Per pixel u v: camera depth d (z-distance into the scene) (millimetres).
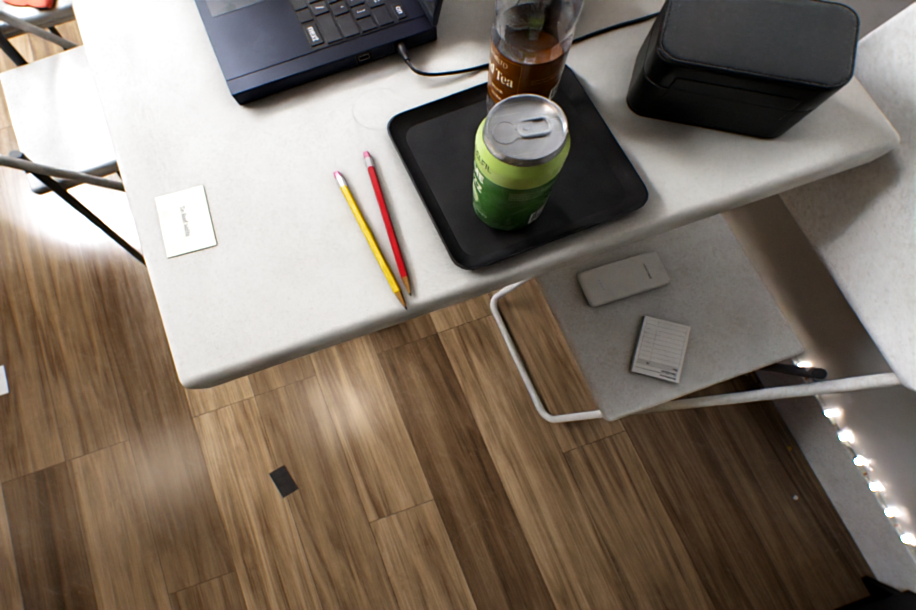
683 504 1008
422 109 401
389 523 1022
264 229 391
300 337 369
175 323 376
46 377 1127
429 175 394
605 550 993
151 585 1012
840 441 897
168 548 1028
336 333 371
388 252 383
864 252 464
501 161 267
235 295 379
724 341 646
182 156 410
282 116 416
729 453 1028
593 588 978
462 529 1013
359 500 1035
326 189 398
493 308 1102
